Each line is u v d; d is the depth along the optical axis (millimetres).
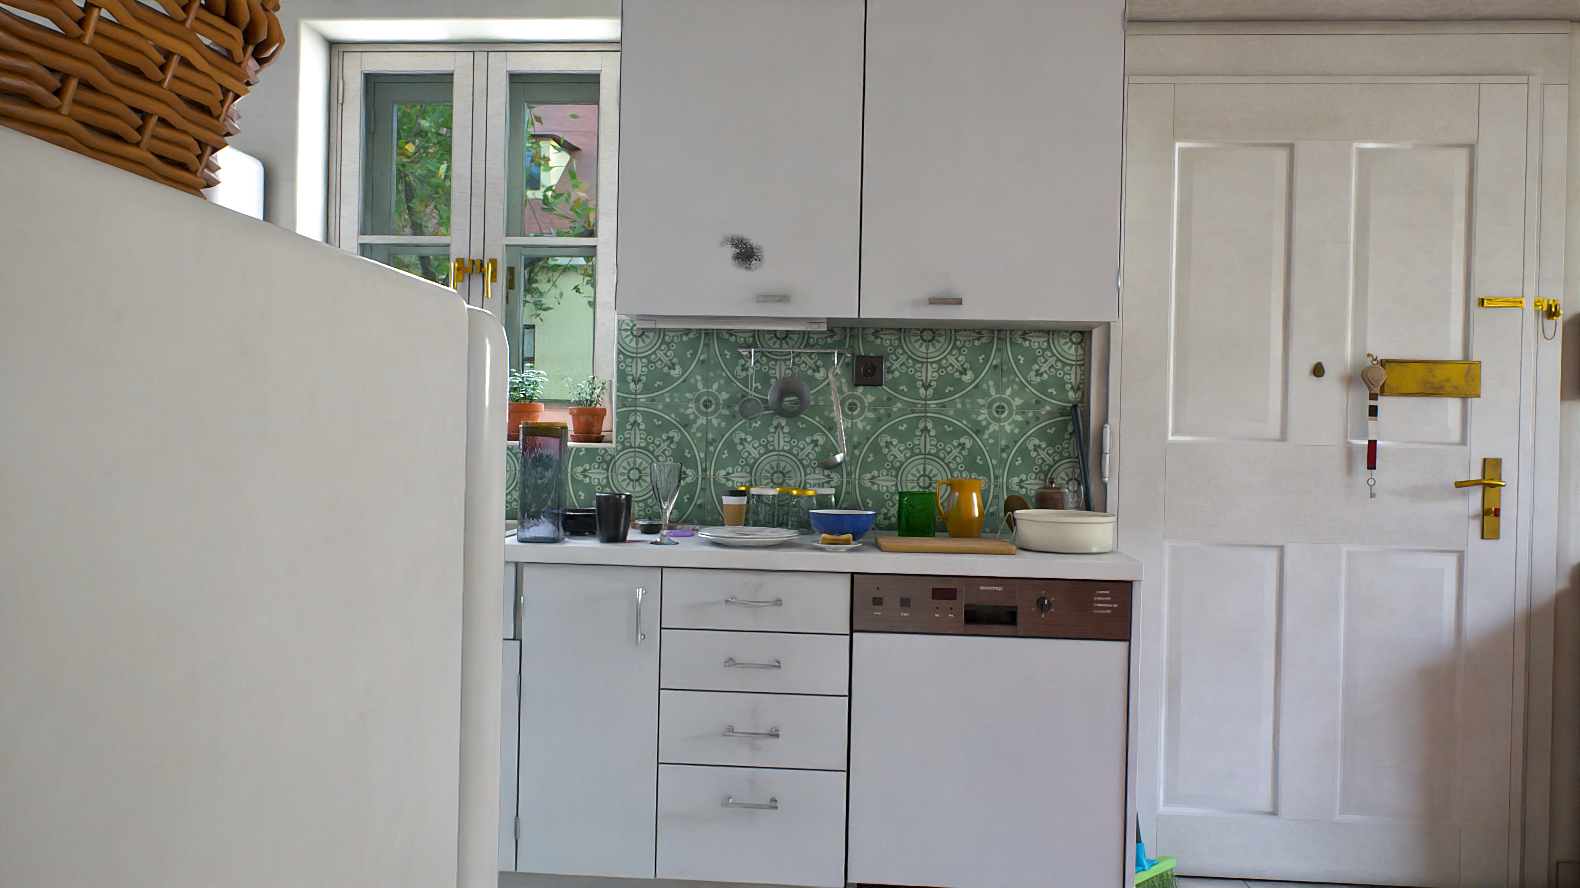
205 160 373
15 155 221
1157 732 2787
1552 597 2735
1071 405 2831
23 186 221
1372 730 2754
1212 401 2778
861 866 2297
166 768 272
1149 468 2786
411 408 416
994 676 2276
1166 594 2791
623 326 2911
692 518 2900
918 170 2531
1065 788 2267
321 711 351
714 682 2317
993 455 2845
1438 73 2749
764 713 2310
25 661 225
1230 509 2773
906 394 2860
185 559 278
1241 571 2775
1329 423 2755
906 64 2532
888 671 2291
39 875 230
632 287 2579
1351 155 2750
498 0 2934
